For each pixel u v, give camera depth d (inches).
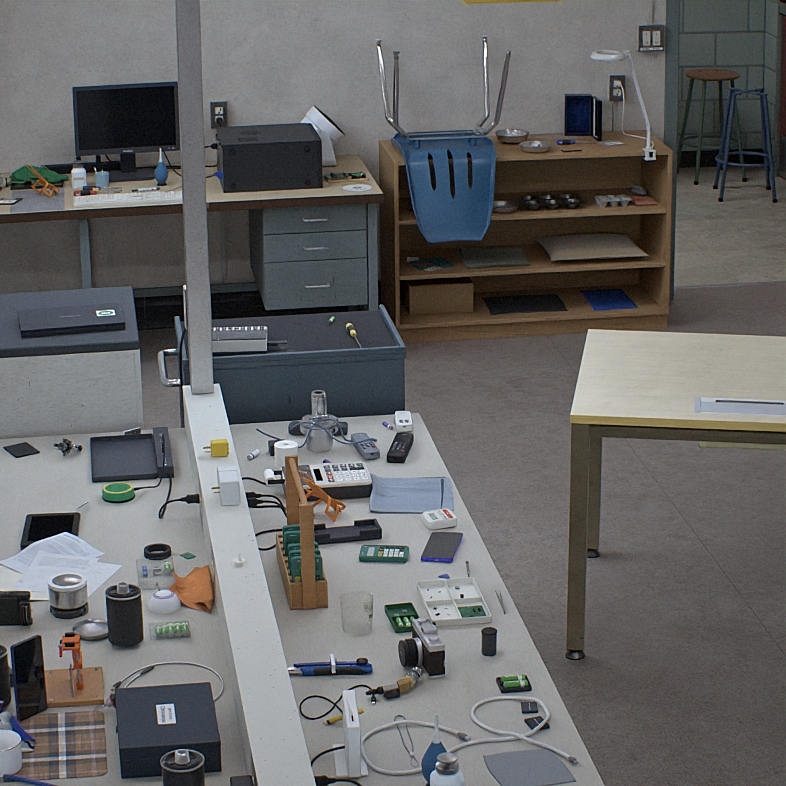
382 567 186.23
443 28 347.44
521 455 296.32
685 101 464.95
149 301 354.75
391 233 343.27
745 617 243.81
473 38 348.78
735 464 291.67
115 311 227.46
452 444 300.94
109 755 153.51
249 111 347.09
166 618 176.44
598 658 234.40
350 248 328.89
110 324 223.37
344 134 343.11
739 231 414.93
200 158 209.37
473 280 361.94
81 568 186.39
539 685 163.77
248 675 155.78
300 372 224.45
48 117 342.11
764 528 269.44
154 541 192.39
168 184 332.99
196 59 205.97
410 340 346.97
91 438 217.37
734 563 258.92
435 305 350.25
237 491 187.70
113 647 171.11
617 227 362.77
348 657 169.05
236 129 334.83
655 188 351.76
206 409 213.01
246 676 155.62
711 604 247.51
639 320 352.06
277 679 155.11
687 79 463.25
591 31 351.44
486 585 182.21
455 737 155.82
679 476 287.63
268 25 342.76
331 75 347.20
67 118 342.67
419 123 352.24
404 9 345.36
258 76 345.36
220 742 152.10
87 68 340.43
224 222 352.72
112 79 341.70
